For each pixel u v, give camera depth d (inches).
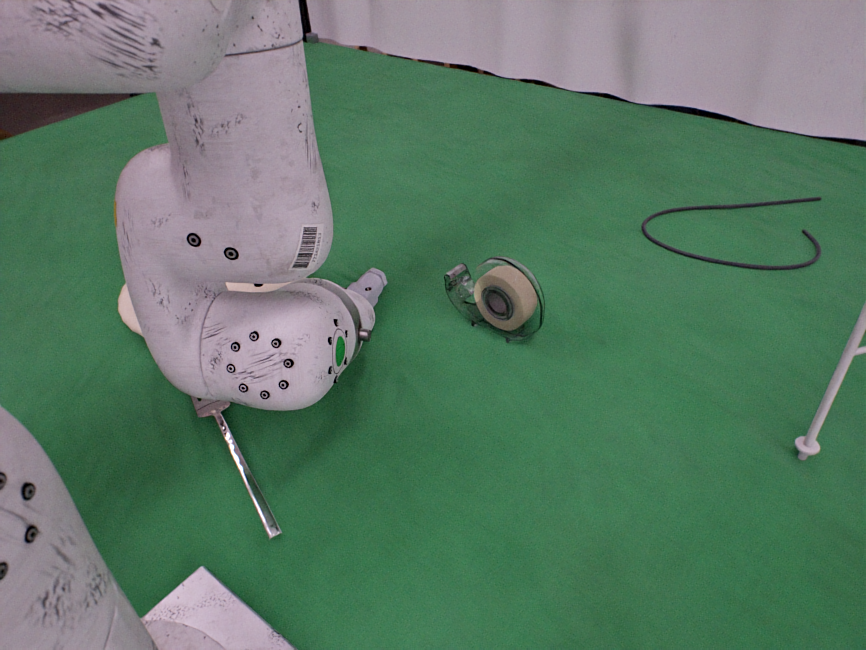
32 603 6.75
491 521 17.78
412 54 50.62
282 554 17.28
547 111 40.93
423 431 20.45
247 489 18.70
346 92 45.38
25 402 22.33
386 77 47.52
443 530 17.63
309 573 16.82
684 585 16.11
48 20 8.90
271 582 16.67
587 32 41.21
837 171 32.79
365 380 22.40
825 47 33.77
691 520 17.53
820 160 33.83
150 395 22.31
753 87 37.00
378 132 39.54
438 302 25.73
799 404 20.63
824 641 14.93
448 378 22.29
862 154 34.13
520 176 34.04
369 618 15.81
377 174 35.00
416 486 18.81
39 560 6.77
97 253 29.85
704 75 38.93
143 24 8.95
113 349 24.35
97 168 37.20
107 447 20.54
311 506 18.43
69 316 26.12
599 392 21.44
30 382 23.12
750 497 18.01
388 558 17.05
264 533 17.81
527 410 20.95
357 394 21.88
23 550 6.51
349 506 18.37
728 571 16.35
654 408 20.77
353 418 21.02
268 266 14.75
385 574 16.70
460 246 28.92
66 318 26.02
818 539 16.93
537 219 30.47
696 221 29.65
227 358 16.17
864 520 17.31
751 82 37.00
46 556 6.89
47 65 9.53
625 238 28.80
